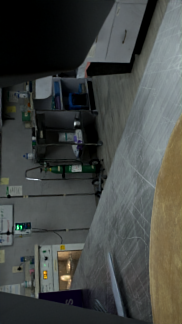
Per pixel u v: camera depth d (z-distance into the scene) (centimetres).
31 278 380.5
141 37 304.9
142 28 297.7
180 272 12.2
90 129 534.0
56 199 475.4
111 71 339.9
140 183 25.5
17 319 8.6
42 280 373.0
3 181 479.1
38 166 498.5
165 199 13.7
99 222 40.5
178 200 12.3
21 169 492.4
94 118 528.0
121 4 271.7
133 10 277.0
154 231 15.1
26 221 453.8
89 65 329.2
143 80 24.6
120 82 383.5
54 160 507.2
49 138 526.1
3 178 481.4
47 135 528.5
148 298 24.6
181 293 12.1
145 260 24.9
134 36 296.4
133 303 28.1
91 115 521.6
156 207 14.8
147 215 24.2
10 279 415.2
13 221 451.7
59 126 535.1
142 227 25.3
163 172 14.0
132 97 341.2
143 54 309.0
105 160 462.6
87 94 524.1
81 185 491.6
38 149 480.9
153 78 22.7
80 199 480.1
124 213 29.9
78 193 484.4
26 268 421.4
